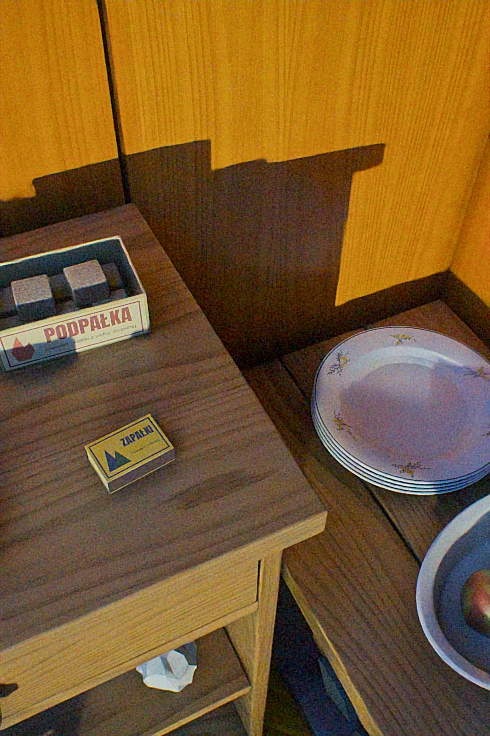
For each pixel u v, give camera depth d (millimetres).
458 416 922
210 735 967
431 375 966
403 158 894
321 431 908
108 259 643
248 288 936
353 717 1074
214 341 610
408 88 819
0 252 682
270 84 736
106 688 801
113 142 703
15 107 637
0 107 631
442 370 970
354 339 989
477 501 803
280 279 951
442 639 707
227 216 834
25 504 508
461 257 1069
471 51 822
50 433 548
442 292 1143
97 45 631
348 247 966
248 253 891
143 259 677
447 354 977
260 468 529
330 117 799
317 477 899
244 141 771
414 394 945
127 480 516
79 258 630
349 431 893
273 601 640
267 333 1019
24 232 701
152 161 738
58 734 771
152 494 514
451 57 815
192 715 785
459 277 1090
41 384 579
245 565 509
